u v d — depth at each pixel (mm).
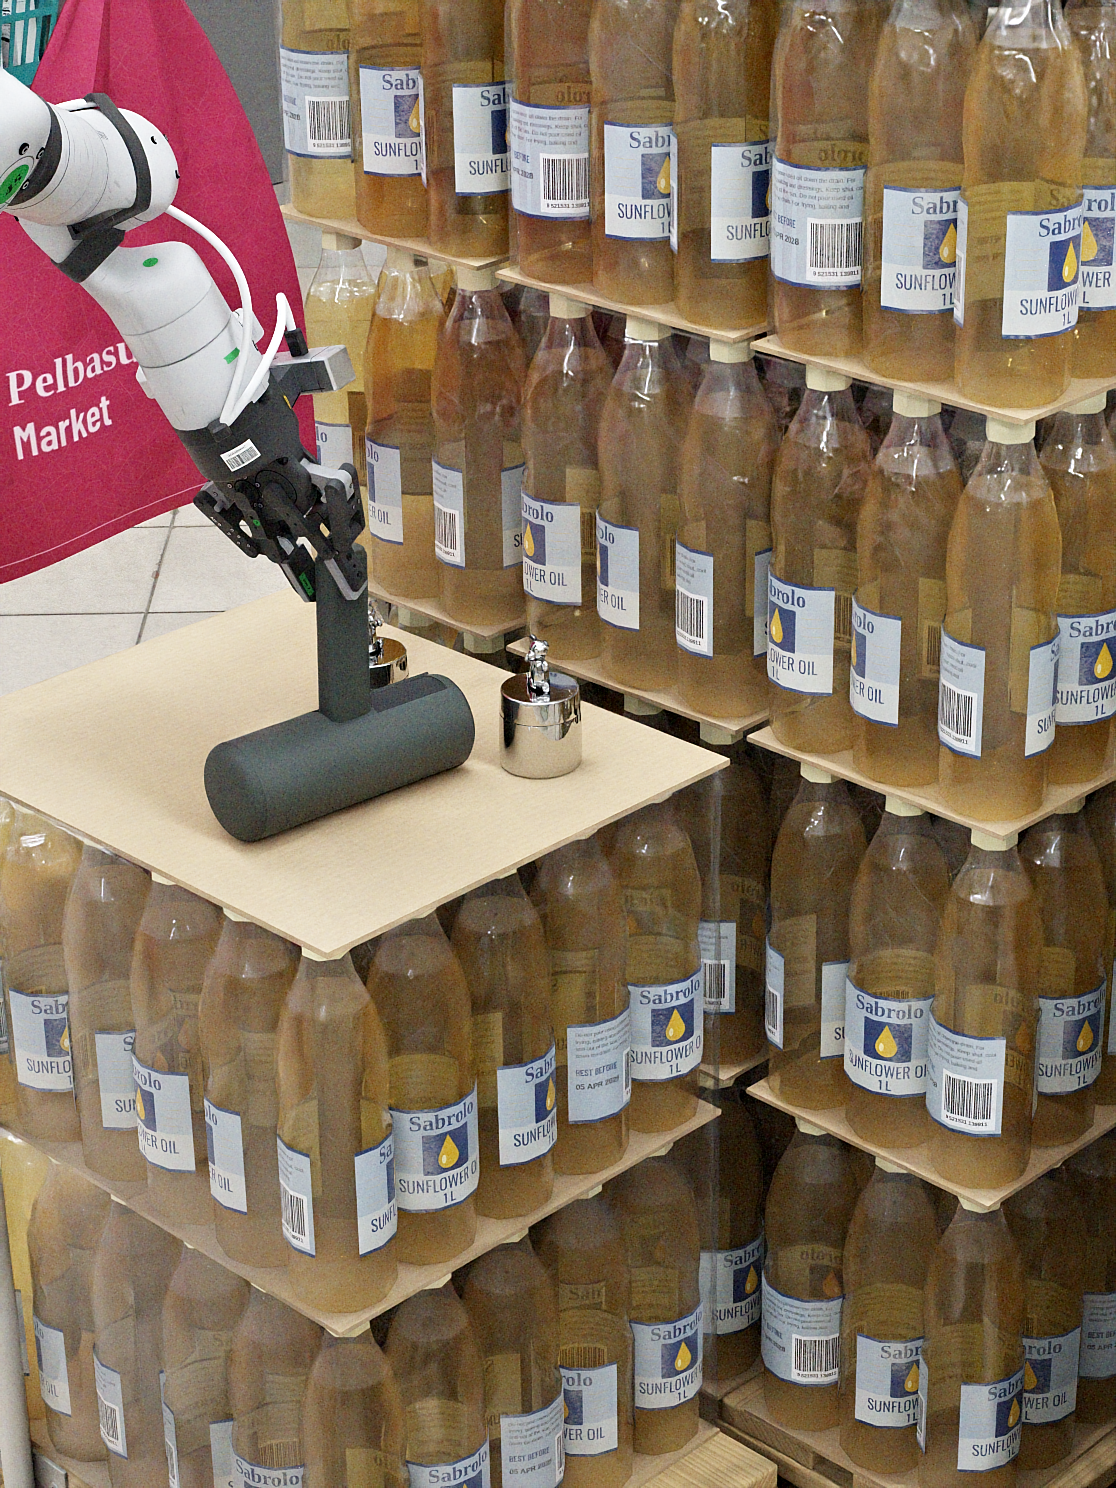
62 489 2371
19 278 2293
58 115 1856
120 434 2398
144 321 2031
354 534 2136
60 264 2004
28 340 2311
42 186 1842
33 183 1832
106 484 2404
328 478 2103
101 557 4701
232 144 2388
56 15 5558
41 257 2296
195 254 2045
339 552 2148
